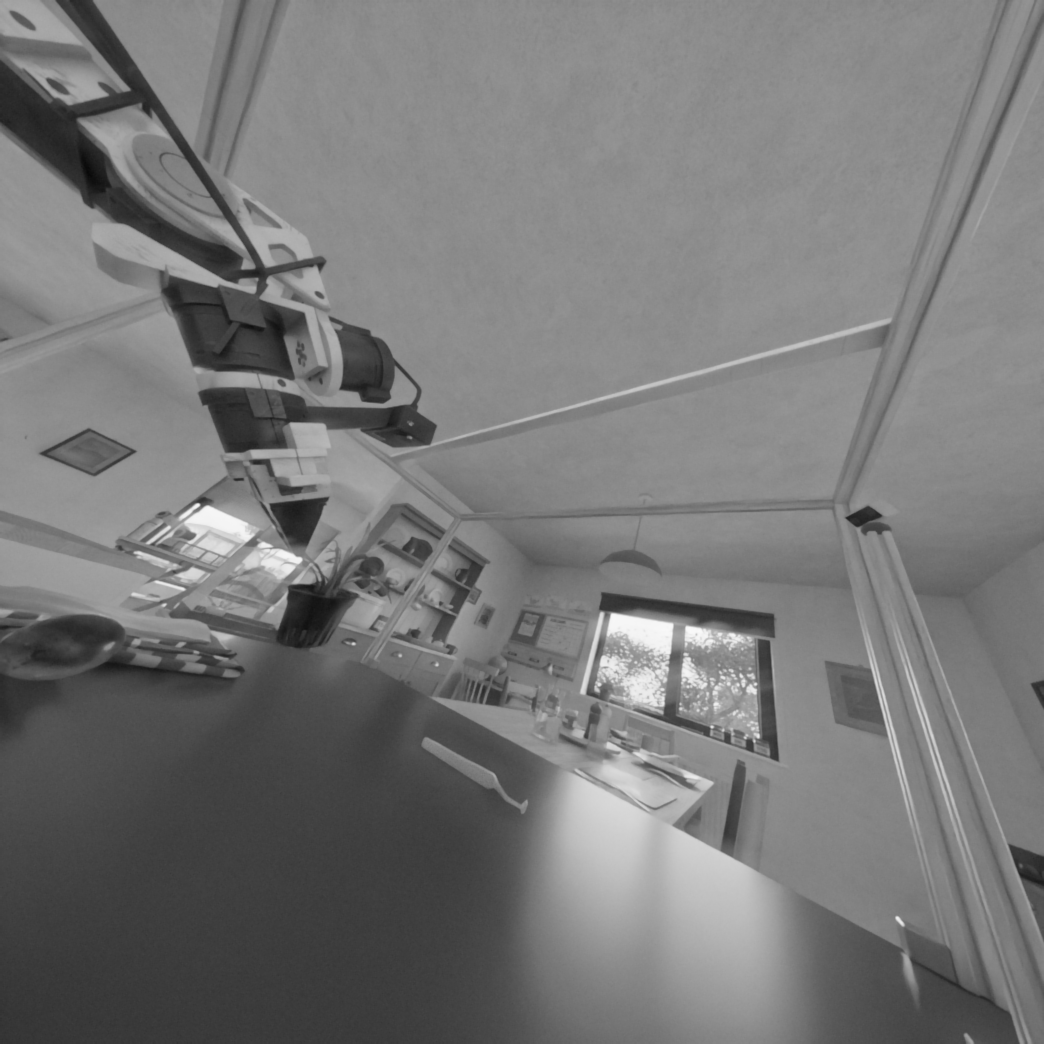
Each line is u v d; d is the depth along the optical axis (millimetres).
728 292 1074
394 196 1118
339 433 2770
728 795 2016
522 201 1026
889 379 405
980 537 1670
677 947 213
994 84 225
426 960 148
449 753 397
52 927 115
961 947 294
